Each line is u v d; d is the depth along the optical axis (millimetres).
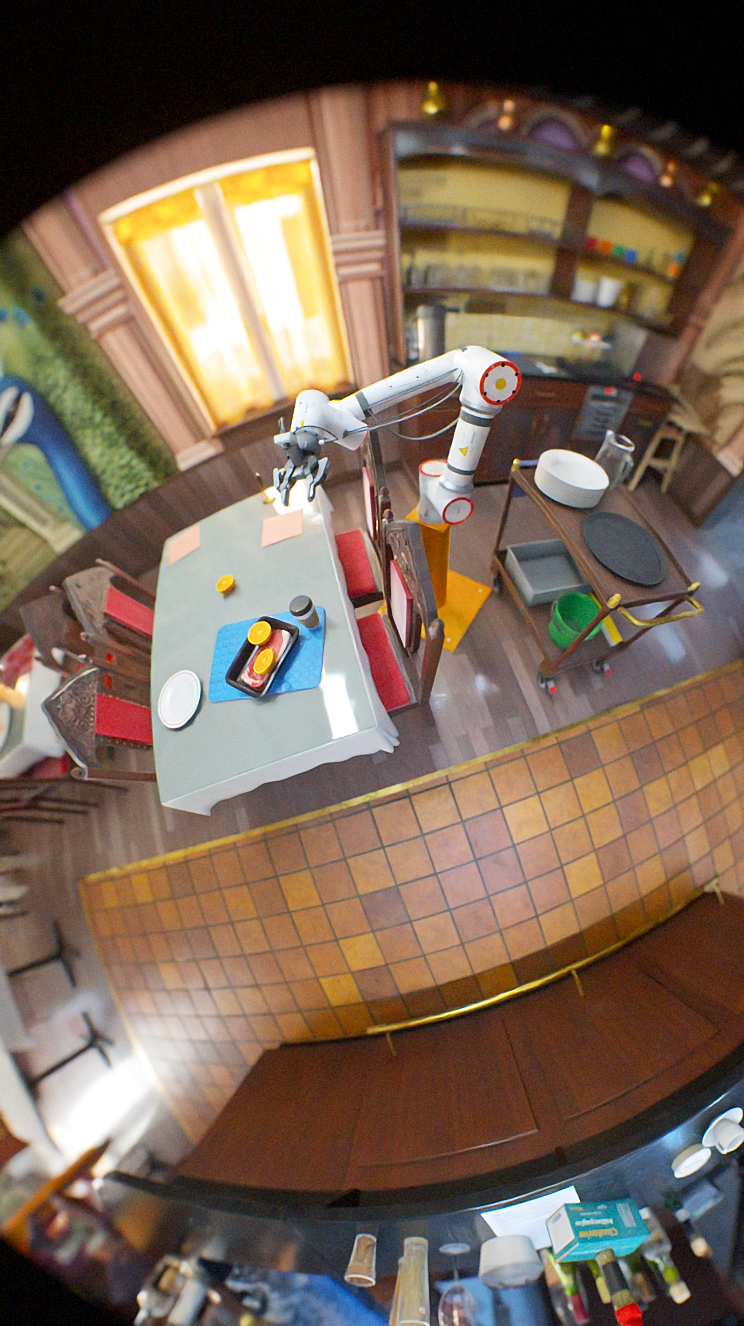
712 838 1410
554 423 1341
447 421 1253
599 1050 696
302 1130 574
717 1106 261
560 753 1506
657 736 1529
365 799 1453
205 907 1319
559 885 1379
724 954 805
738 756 1509
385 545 798
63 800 1137
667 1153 240
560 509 882
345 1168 429
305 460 471
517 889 1376
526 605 1376
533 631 1350
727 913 1012
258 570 862
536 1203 225
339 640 807
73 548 1172
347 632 812
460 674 1578
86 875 1298
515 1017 1052
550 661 1299
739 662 1643
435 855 1408
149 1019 1119
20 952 1081
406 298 714
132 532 1389
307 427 439
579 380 1029
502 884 1381
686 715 1555
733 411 1016
